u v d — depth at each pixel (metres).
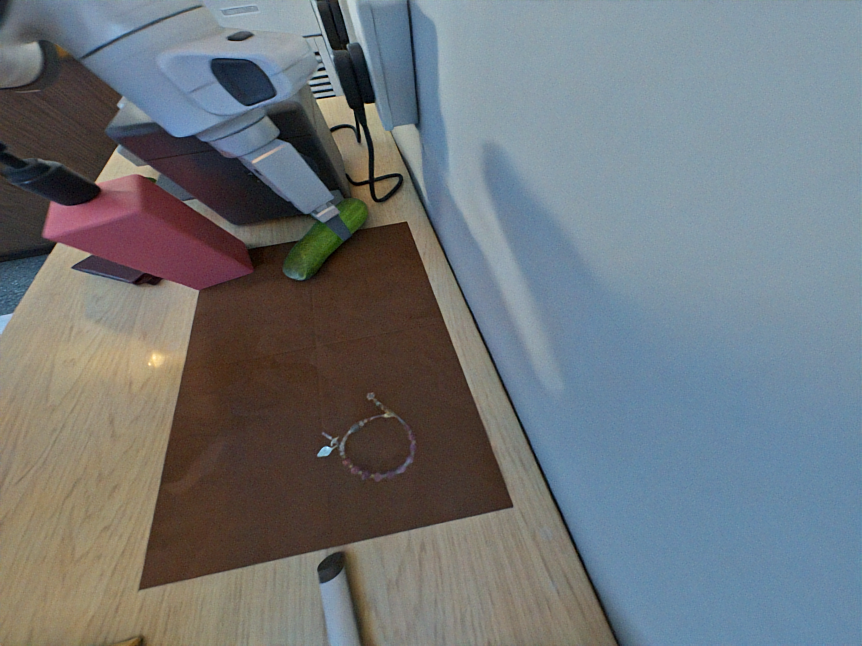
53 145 0.933
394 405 0.220
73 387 0.247
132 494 0.199
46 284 0.317
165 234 0.213
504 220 0.119
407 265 0.297
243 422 0.220
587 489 0.125
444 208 0.236
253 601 0.165
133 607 0.167
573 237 0.076
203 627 0.161
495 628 0.153
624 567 0.113
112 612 0.167
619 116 0.051
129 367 0.254
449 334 0.250
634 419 0.076
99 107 0.852
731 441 0.050
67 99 0.817
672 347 0.056
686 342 0.053
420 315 0.262
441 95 0.148
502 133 0.097
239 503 0.191
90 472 0.209
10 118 0.836
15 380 0.254
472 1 0.088
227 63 0.130
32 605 0.171
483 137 0.113
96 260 0.305
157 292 0.300
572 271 0.082
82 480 0.206
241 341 0.260
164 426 0.223
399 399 0.222
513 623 0.154
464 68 0.110
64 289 0.311
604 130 0.056
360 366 0.239
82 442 0.221
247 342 0.259
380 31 0.159
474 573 0.166
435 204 0.272
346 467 0.199
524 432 0.212
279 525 0.183
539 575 0.163
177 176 0.261
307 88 0.282
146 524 0.189
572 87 0.060
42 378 0.253
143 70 0.129
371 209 0.351
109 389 0.243
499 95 0.090
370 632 0.155
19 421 0.233
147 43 0.122
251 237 0.338
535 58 0.068
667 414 0.064
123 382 0.246
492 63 0.088
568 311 0.092
